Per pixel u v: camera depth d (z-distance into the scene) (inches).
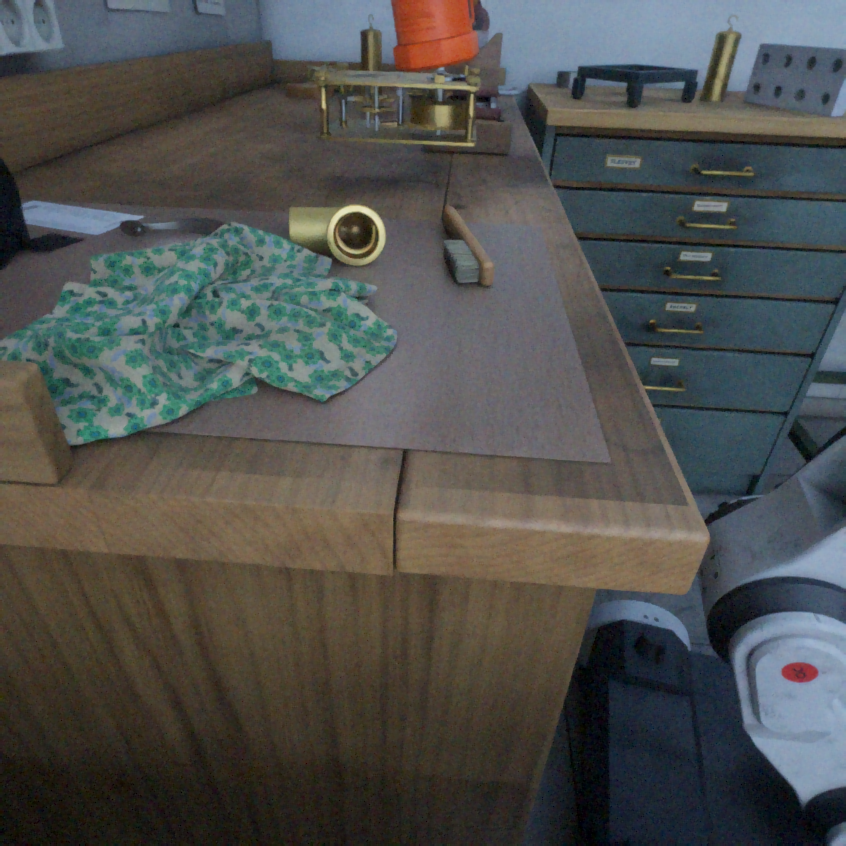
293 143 34.08
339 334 12.92
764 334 53.17
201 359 12.45
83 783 17.24
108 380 11.01
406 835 17.47
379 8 57.29
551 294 16.66
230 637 12.77
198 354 12.13
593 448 10.79
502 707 13.43
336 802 16.65
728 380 55.96
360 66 59.22
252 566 11.45
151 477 9.88
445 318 15.17
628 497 9.79
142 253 16.01
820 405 76.96
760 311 52.03
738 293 52.01
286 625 12.39
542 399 12.12
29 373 8.79
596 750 35.02
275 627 12.45
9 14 25.11
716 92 49.58
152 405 10.58
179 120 39.58
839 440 22.94
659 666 37.86
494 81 35.52
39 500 9.78
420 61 13.39
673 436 59.90
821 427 75.87
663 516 9.44
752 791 33.48
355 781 15.89
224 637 12.79
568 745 42.00
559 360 13.50
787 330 52.79
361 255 18.02
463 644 12.27
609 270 51.07
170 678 13.83
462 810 16.32
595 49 57.77
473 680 12.94
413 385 12.43
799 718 23.17
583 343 14.34
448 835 17.25
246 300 13.28
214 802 17.25
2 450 9.24
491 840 17.21
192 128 37.21
